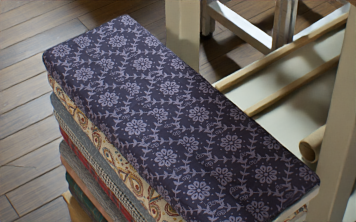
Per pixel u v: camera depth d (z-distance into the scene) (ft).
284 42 5.355
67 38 6.262
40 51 6.097
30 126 5.331
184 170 2.962
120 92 3.361
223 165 2.997
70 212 4.464
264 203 2.831
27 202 4.713
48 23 6.439
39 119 5.399
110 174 3.402
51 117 5.423
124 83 3.426
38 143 5.186
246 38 5.735
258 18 6.596
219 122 3.214
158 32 6.375
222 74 5.918
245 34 5.722
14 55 6.038
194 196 2.847
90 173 3.872
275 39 5.405
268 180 2.934
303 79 4.759
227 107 3.303
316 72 4.822
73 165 3.966
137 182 3.117
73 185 4.179
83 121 3.448
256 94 4.697
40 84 5.739
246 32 5.698
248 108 4.510
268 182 2.925
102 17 6.541
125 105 3.287
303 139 4.168
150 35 3.755
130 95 3.345
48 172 4.952
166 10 4.032
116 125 3.180
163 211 2.980
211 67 5.990
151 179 2.978
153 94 3.365
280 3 5.169
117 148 3.181
